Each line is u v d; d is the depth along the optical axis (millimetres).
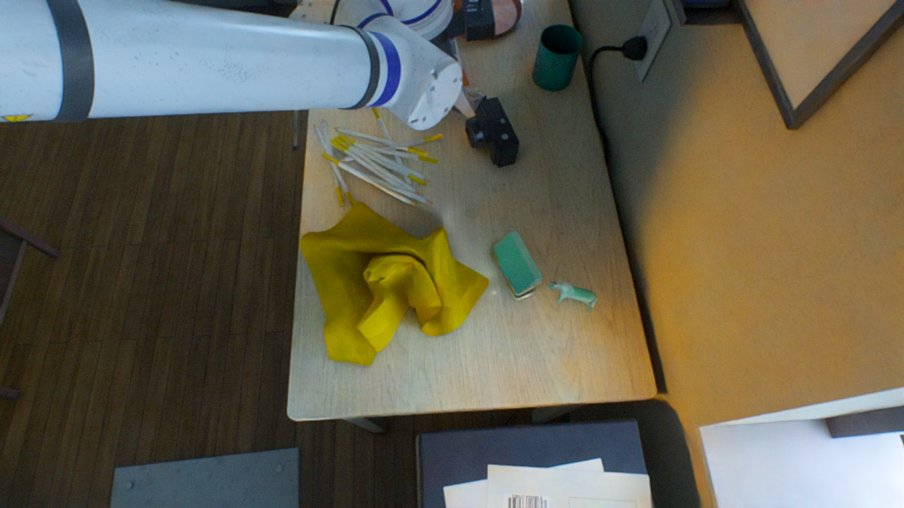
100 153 1811
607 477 653
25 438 1398
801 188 455
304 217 862
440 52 598
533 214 866
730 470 640
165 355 1501
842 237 411
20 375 1473
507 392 740
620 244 842
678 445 723
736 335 569
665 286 742
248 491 1335
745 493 628
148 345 1514
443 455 665
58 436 1402
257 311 1561
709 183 609
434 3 706
